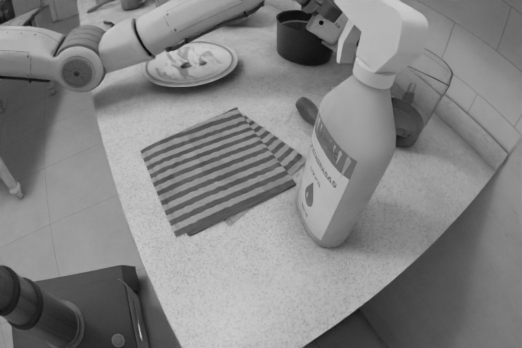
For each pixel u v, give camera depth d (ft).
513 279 1.438
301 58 1.952
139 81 1.836
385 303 3.115
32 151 5.461
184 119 1.586
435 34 1.496
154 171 1.340
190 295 0.995
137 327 2.913
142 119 1.585
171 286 1.012
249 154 1.412
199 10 1.319
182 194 1.259
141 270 4.011
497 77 1.213
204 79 1.723
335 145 0.806
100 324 2.751
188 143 1.447
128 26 1.341
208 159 1.385
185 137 1.463
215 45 2.041
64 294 2.914
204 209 1.213
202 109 1.644
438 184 1.349
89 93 6.779
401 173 1.388
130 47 1.377
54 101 6.626
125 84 1.817
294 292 1.013
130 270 3.647
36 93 6.943
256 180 1.315
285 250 1.121
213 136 1.484
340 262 1.089
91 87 1.486
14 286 1.777
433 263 2.253
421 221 1.207
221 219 1.189
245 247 1.125
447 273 2.114
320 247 1.130
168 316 0.940
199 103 1.679
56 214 4.506
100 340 2.632
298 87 1.815
